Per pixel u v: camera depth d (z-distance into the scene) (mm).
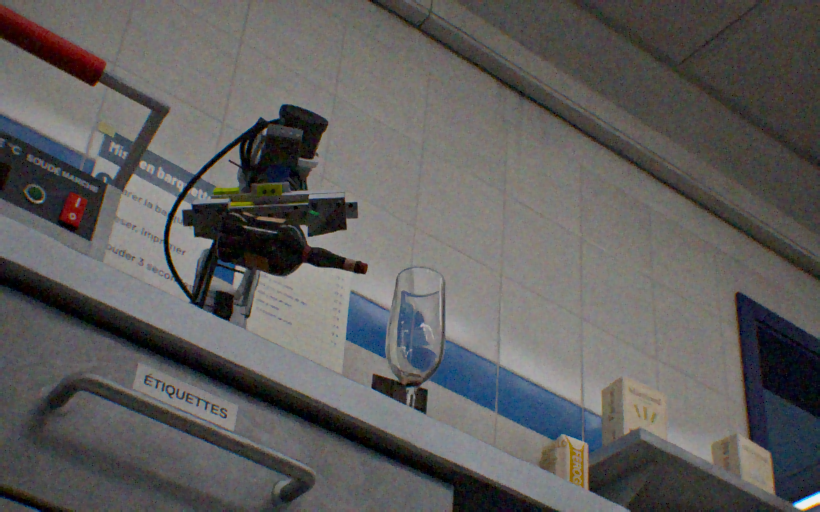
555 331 2480
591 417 2425
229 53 2297
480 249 2460
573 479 1351
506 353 2365
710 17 3111
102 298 1018
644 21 3135
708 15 3107
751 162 3264
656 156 2920
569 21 3053
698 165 3007
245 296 1858
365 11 2594
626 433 2212
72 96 2034
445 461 1159
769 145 3366
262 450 1005
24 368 969
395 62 2575
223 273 2050
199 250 2040
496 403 2287
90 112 2041
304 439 1097
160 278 1968
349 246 2250
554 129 2802
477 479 1176
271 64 2350
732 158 3215
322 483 1086
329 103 2396
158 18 2231
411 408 1163
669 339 2692
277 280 2110
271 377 1083
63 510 935
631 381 2286
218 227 1491
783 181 3319
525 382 2359
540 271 2539
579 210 2716
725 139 3239
